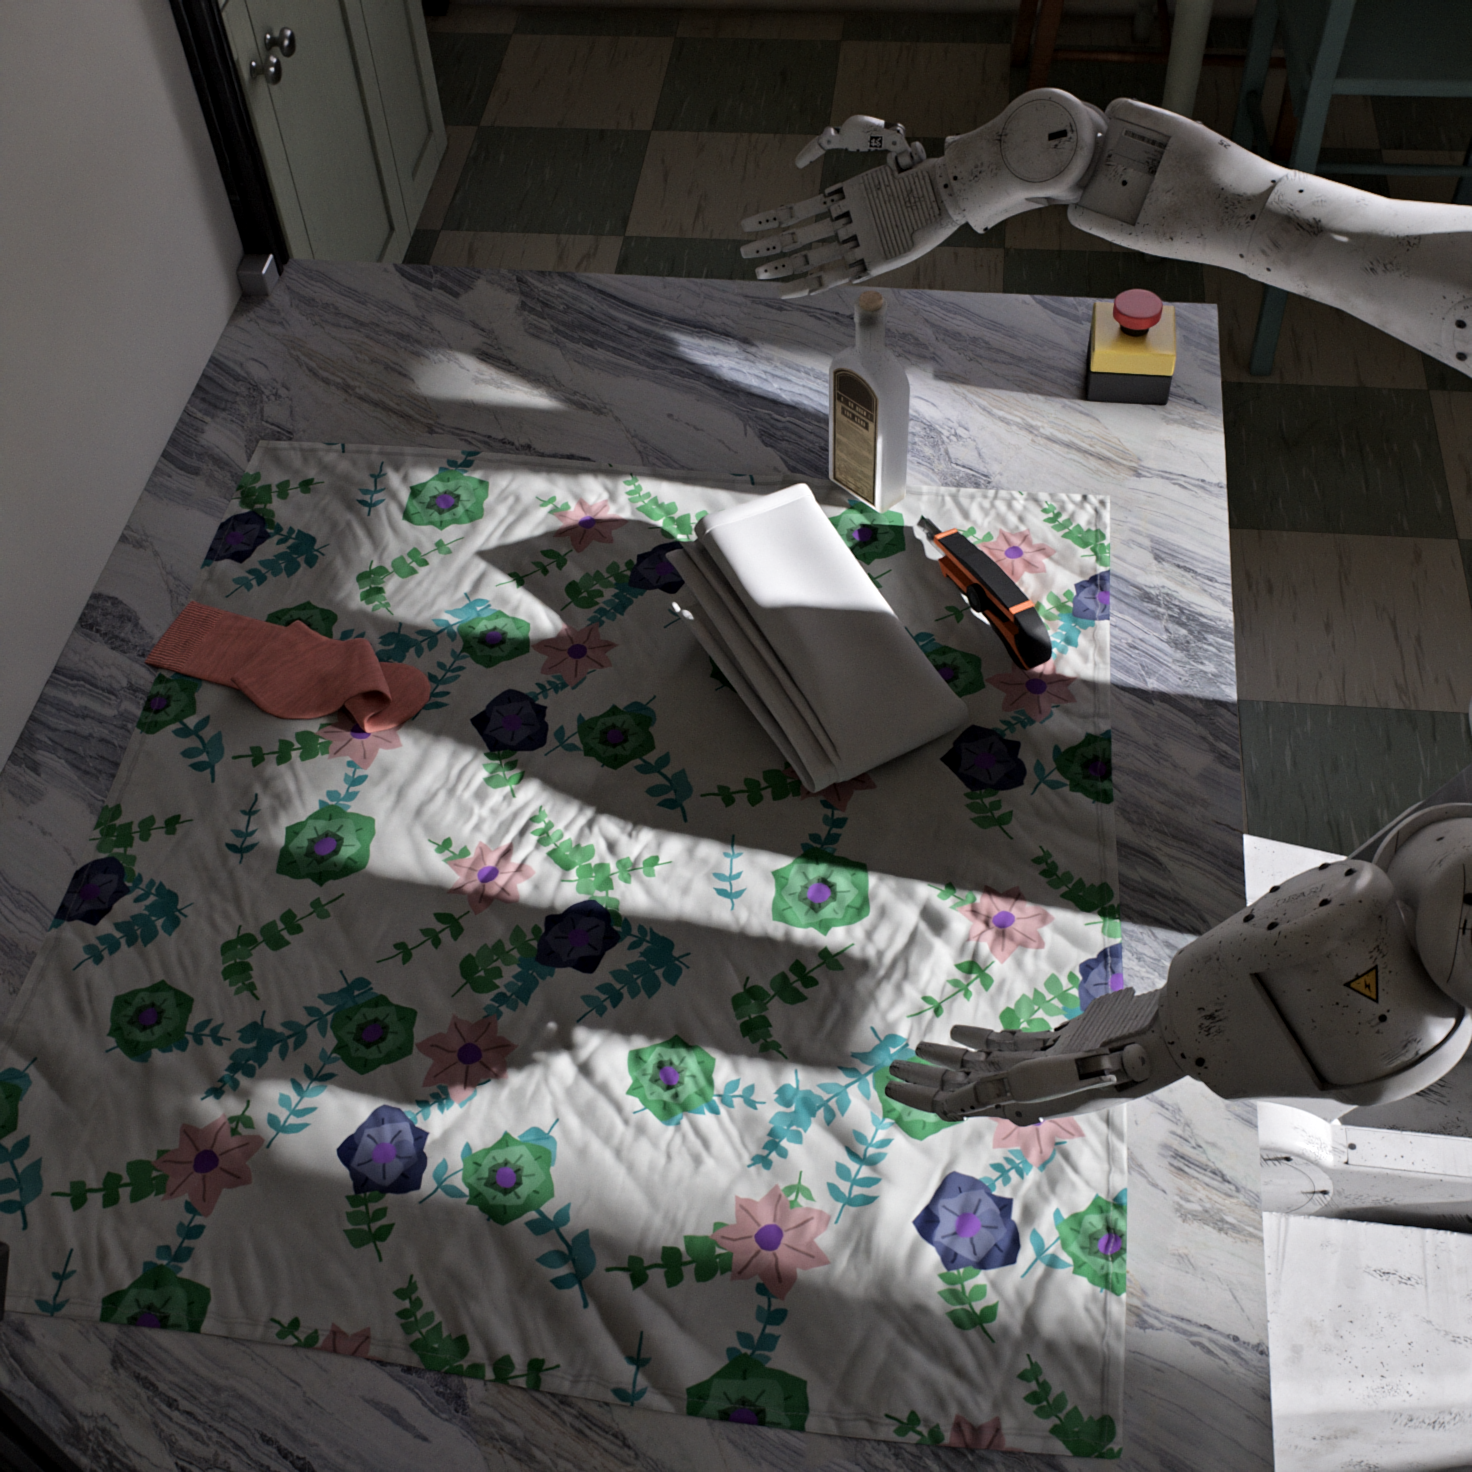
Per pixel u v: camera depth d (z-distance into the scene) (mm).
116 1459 997
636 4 3338
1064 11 3250
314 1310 1046
